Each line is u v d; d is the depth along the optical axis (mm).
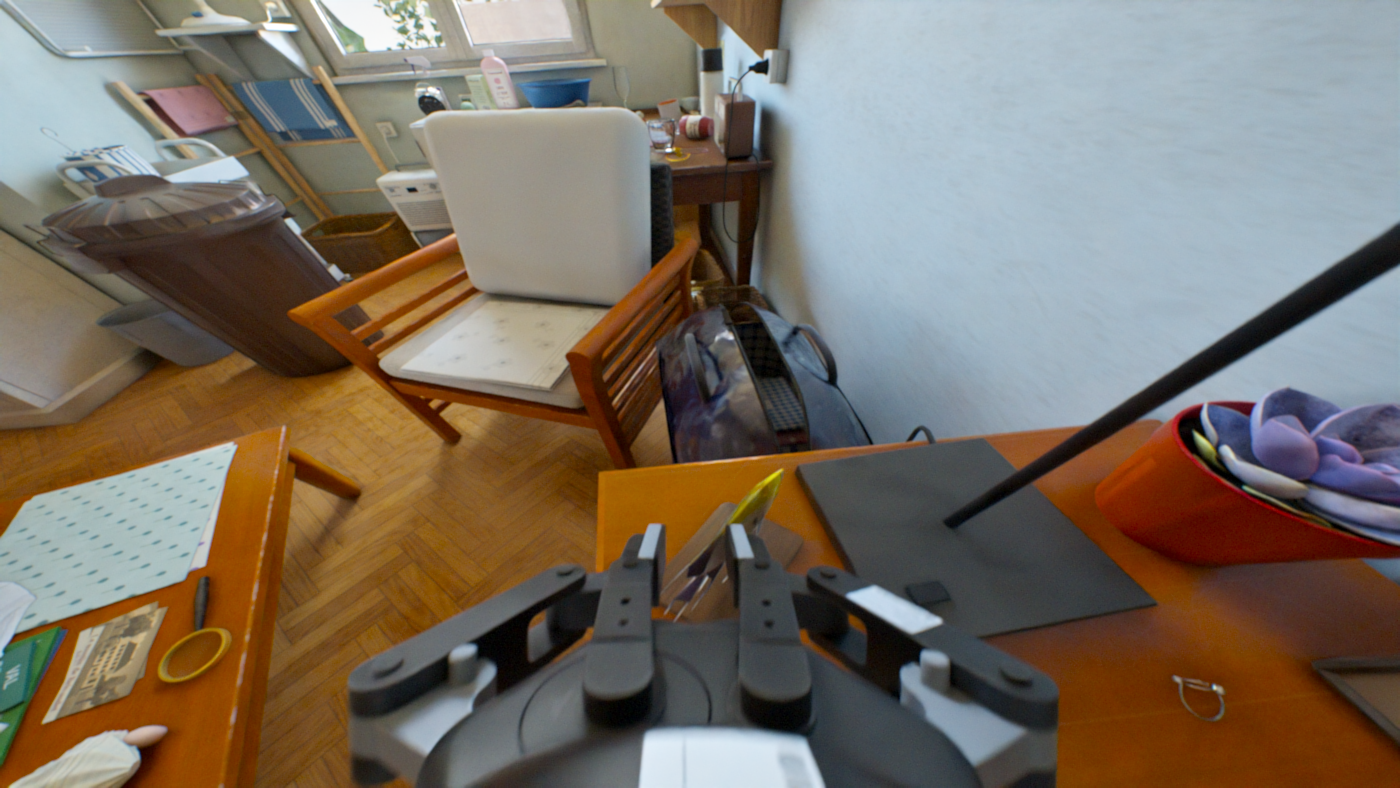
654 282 843
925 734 66
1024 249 433
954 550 240
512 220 937
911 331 651
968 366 541
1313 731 185
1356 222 229
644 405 1067
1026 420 465
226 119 1897
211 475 827
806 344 637
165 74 1730
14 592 657
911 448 299
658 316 999
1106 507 265
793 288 1168
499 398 933
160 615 620
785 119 1021
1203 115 282
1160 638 215
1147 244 326
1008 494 202
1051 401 431
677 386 648
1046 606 215
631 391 958
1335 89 228
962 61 471
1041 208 407
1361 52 219
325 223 2323
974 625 210
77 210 1052
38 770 458
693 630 95
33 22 1360
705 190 1199
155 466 853
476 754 63
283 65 1883
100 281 1531
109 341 1555
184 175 1411
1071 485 287
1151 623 221
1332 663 193
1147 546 250
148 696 542
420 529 1036
